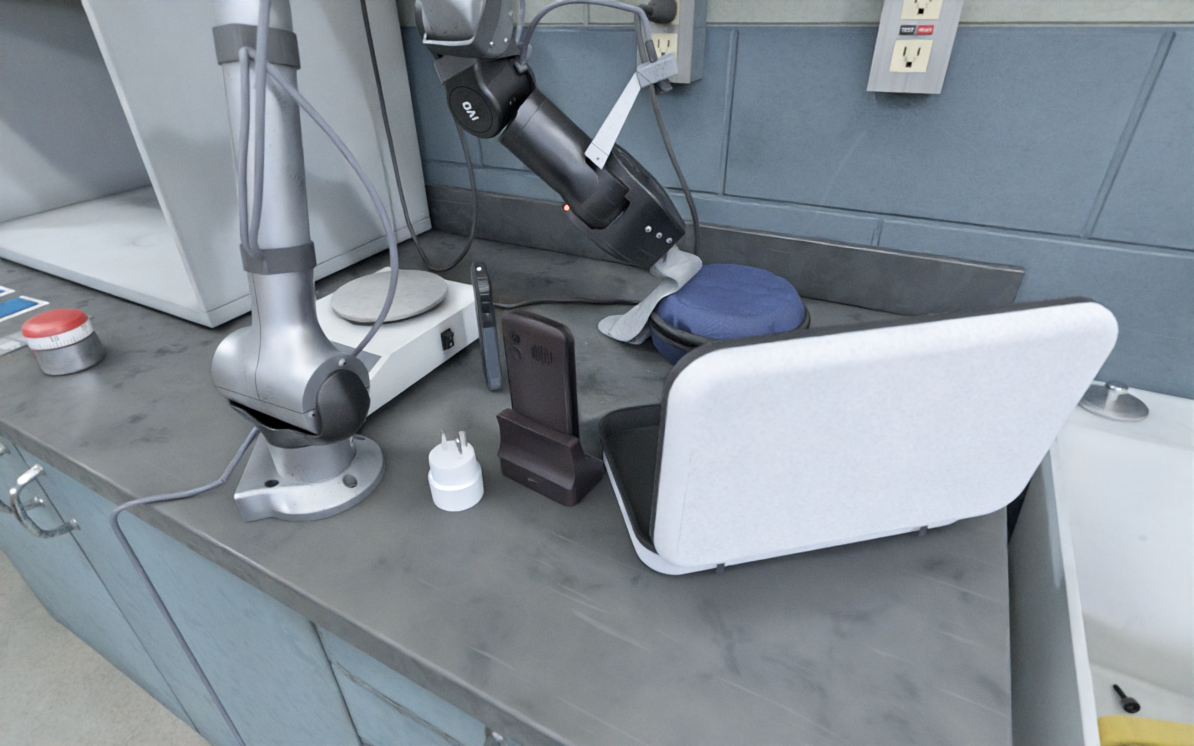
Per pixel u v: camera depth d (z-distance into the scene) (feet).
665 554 1.289
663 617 1.382
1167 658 2.311
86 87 3.886
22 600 5.080
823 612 1.382
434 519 1.656
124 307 2.853
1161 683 2.360
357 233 3.135
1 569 5.365
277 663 2.197
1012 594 2.119
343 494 1.688
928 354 1.074
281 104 1.351
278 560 1.551
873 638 1.324
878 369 1.071
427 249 3.389
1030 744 1.596
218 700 2.220
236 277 2.628
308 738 2.489
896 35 2.063
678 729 1.173
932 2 1.975
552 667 1.287
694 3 2.318
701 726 1.177
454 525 1.636
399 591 1.461
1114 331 1.142
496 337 2.045
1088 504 2.222
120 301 2.911
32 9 3.578
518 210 3.287
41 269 3.186
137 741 4.089
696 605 1.406
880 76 2.138
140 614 2.954
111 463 1.893
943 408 1.171
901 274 2.504
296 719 2.439
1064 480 2.226
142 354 2.470
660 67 1.827
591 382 2.208
